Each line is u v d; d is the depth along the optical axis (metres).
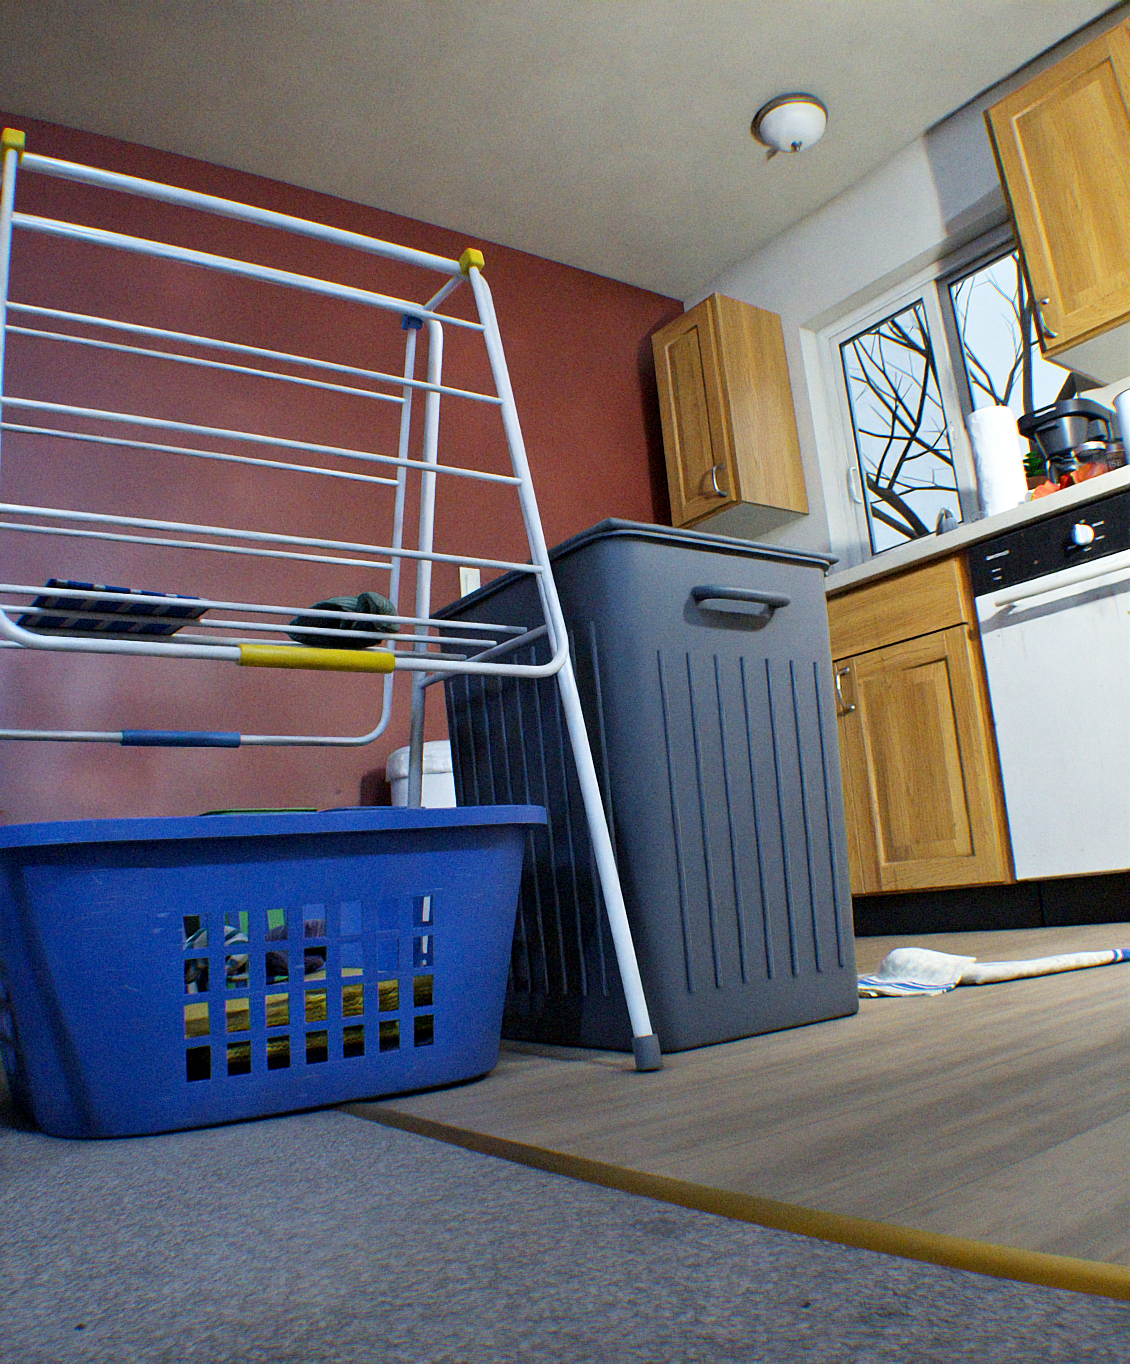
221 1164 0.721
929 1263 0.427
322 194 3.415
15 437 2.709
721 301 3.681
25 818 2.545
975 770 2.430
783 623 1.303
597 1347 0.378
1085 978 1.339
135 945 0.828
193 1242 0.537
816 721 1.305
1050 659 2.295
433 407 1.419
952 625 2.502
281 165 3.257
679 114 3.196
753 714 1.247
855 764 2.715
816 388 3.766
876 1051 0.984
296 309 3.275
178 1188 0.655
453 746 1.445
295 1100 0.896
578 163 3.396
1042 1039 0.937
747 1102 0.813
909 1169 0.576
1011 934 2.265
